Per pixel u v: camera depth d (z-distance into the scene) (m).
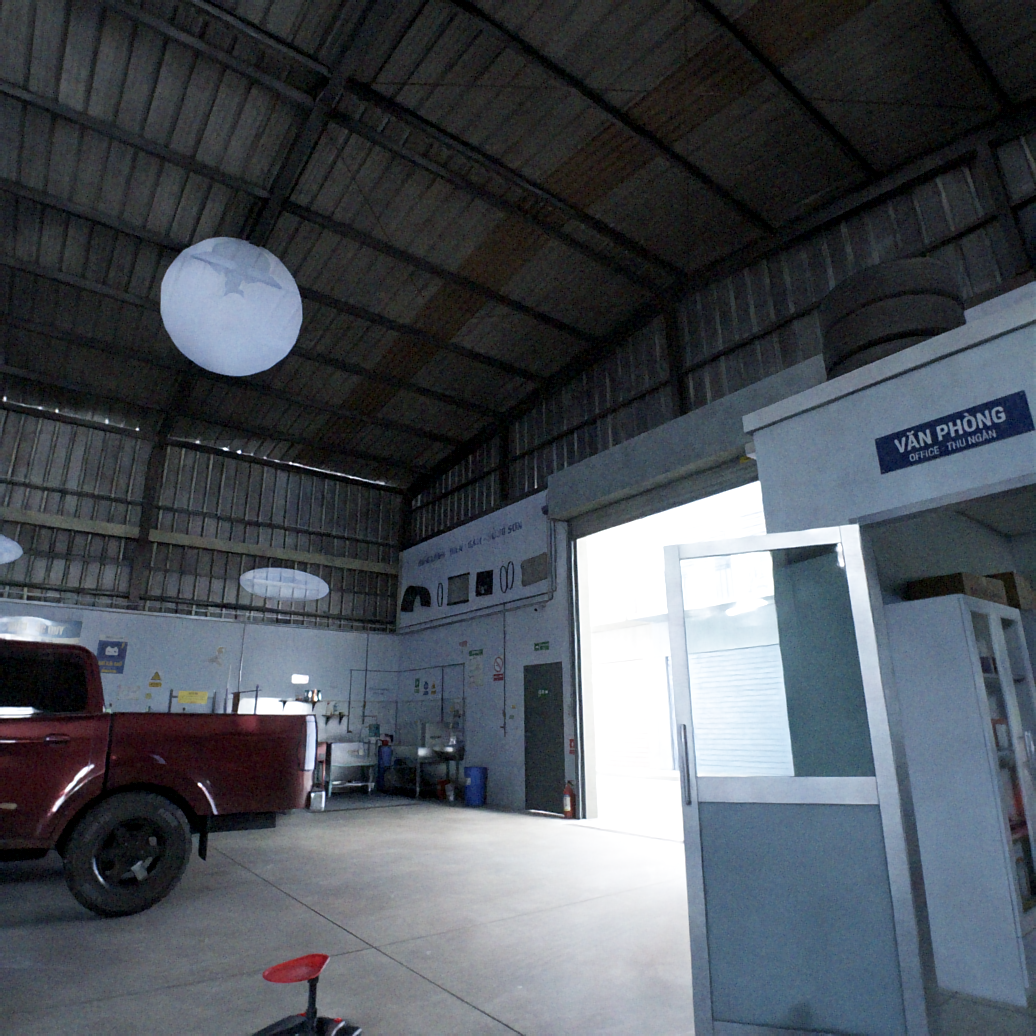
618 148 6.595
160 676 10.490
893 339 2.952
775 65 5.542
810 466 2.942
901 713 3.233
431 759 10.881
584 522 9.261
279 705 11.523
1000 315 2.376
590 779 8.537
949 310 2.922
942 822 2.992
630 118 6.208
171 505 11.319
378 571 13.380
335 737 11.987
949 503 2.441
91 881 4.004
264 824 5.106
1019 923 2.675
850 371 3.061
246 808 4.715
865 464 2.738
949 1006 2.663
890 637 3.344
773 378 6.730
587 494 8.754
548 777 9.056
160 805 4.342
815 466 2.923
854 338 3.051
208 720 4.729
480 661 10.857
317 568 12.851
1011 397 2.322
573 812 8.448
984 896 2.797
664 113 6.122
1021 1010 2.570
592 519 9.136
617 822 8.062
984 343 2.434
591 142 6.549
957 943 2.841
